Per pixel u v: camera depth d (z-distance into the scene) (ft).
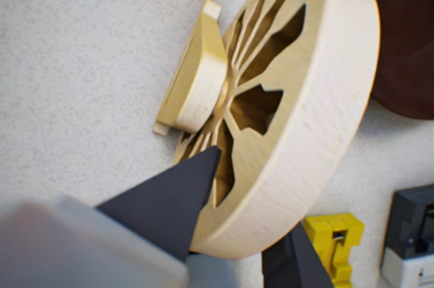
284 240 0.249
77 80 0.594
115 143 0.661
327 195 0.850
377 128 0.794
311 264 0.234
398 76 0.690
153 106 0.646
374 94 0.566
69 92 0.599
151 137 0.673
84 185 0.685
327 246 0.825
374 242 0.971
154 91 0.634
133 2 0.560
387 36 0.689
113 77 0.606
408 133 0.822
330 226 0.811
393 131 0.809
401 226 0.882
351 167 0.828
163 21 0.584
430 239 0.907
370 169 0.845
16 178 0.646
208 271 0.622
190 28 0.599
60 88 0.593
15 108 0.591
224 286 0.596
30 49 0.556
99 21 0.561
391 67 0.701
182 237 0.168
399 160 0.854
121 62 0.598
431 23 0.699
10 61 0.558
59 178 0.666
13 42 0.547
